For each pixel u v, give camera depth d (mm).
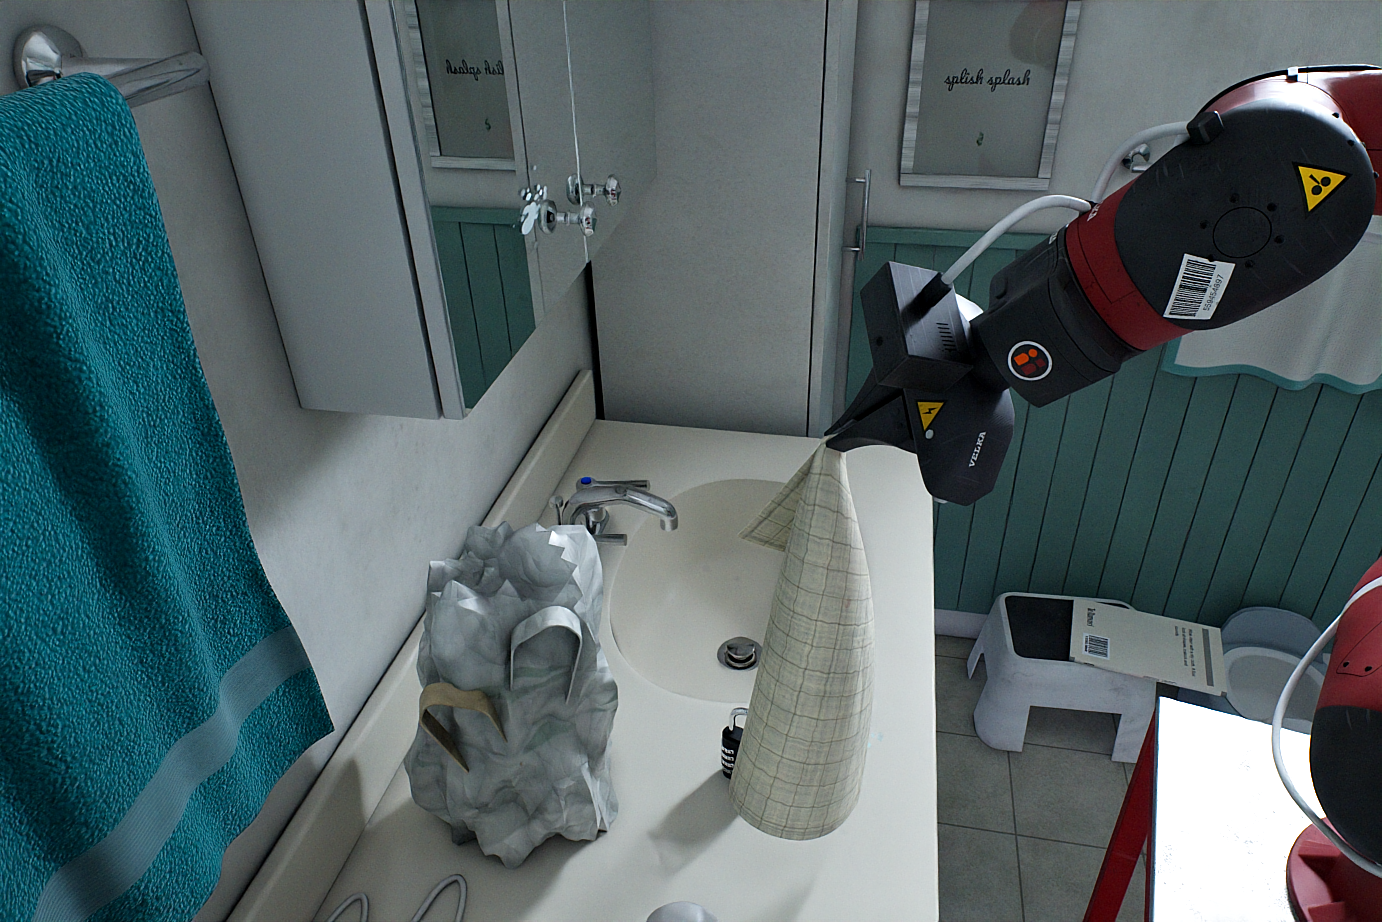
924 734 983
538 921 820
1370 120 525
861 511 1312
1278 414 1829
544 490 1317
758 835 887
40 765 440
